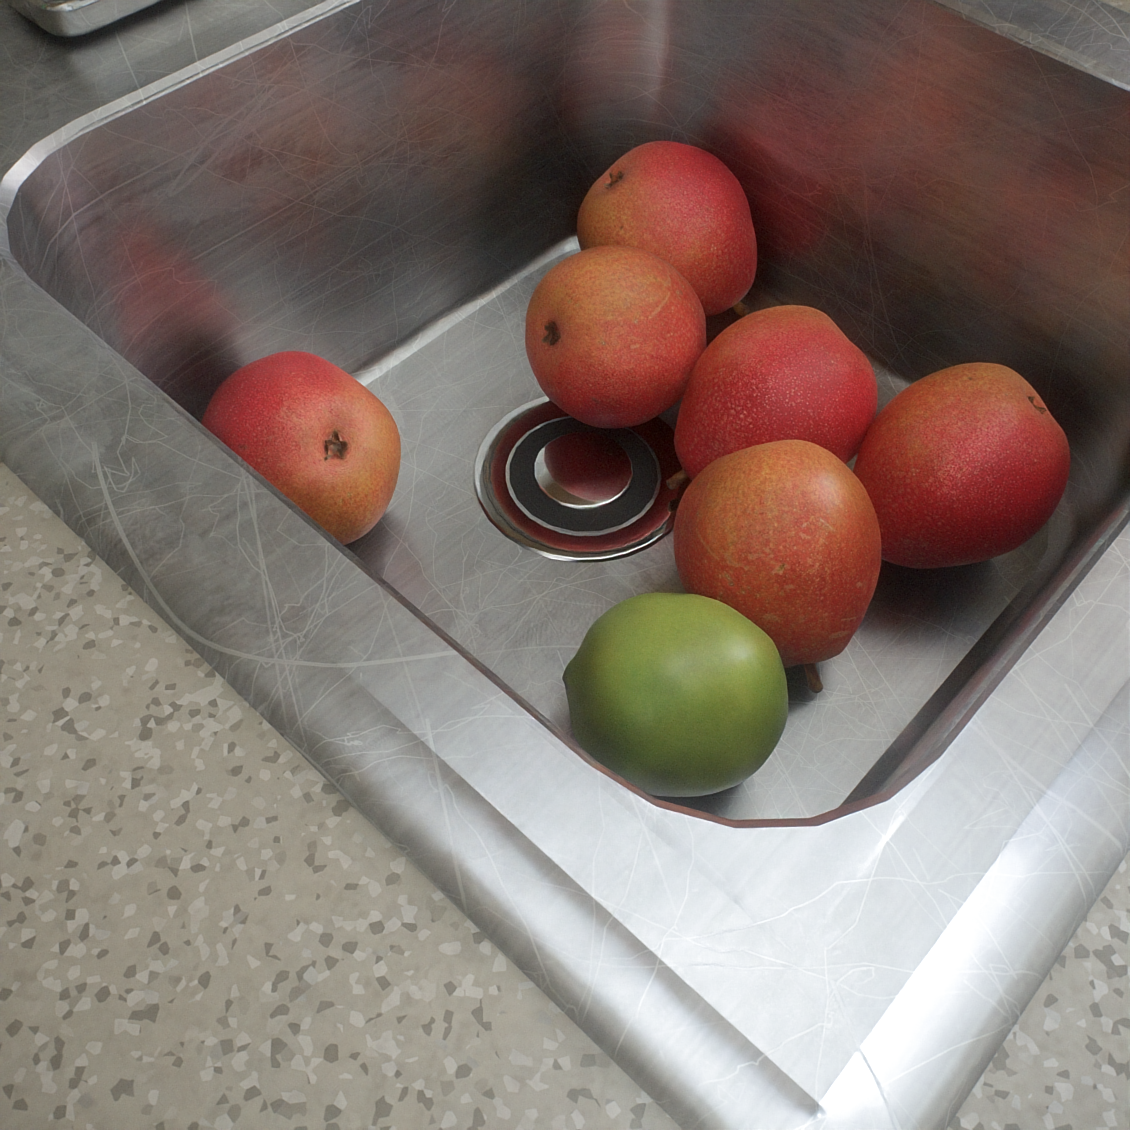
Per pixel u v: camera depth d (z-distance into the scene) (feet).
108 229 1.182
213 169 1.242
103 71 1.154
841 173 1.502
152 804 0.701
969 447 1.258
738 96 1.547
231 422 1.248
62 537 0.819
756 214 1.639
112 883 0.672
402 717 0.732
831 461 1.217
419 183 1.490
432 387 1.593
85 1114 0.599
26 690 0.746
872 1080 0.608
